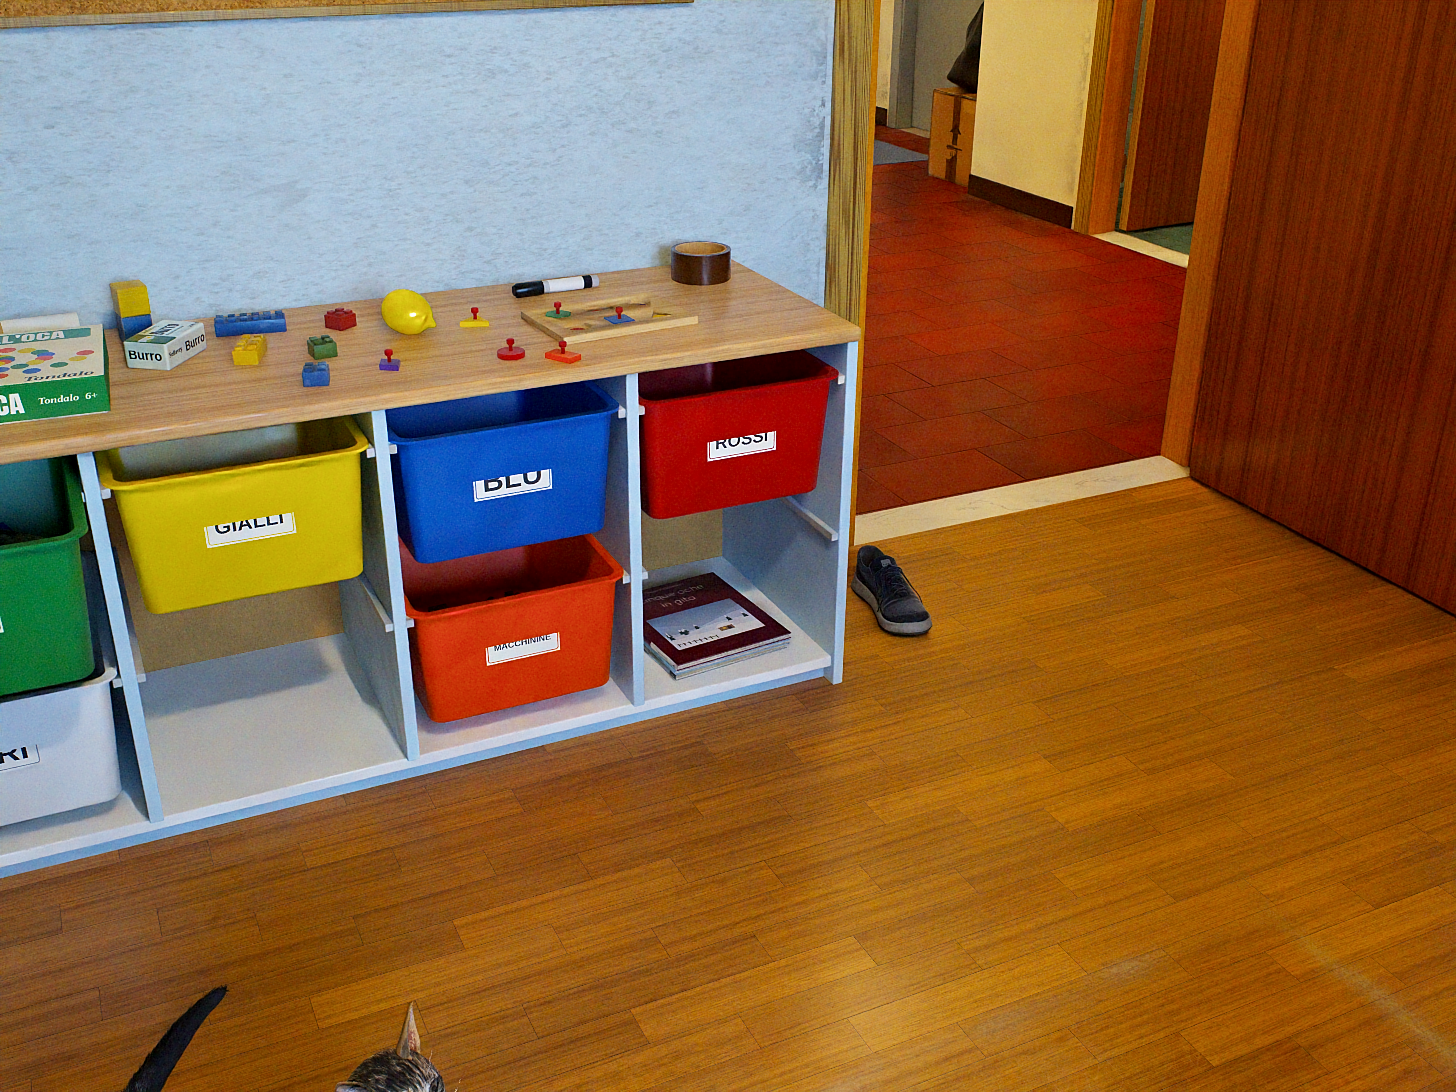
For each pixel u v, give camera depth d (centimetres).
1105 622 255.2
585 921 183.1
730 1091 158.1
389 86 211.6
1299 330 278.1
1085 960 177.2
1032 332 409.6
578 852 195.7
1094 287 452.5
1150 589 266.8
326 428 205.6
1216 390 301.5
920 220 533.6
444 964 175.9
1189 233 517.8
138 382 185.8
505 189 225.1
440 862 193.6
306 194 212.6
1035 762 215.7
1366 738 222.2
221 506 180.9
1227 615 257.8
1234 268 290.8
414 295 202.3
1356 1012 169.5
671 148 234.3
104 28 193.0
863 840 198.4
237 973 174.2
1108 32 485.7
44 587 162.5
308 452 221.6
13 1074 159.7
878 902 186.7
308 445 221.0
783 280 252.8
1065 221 523.5
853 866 193.3
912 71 701.4
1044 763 215.5
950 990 172.4
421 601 241.1
